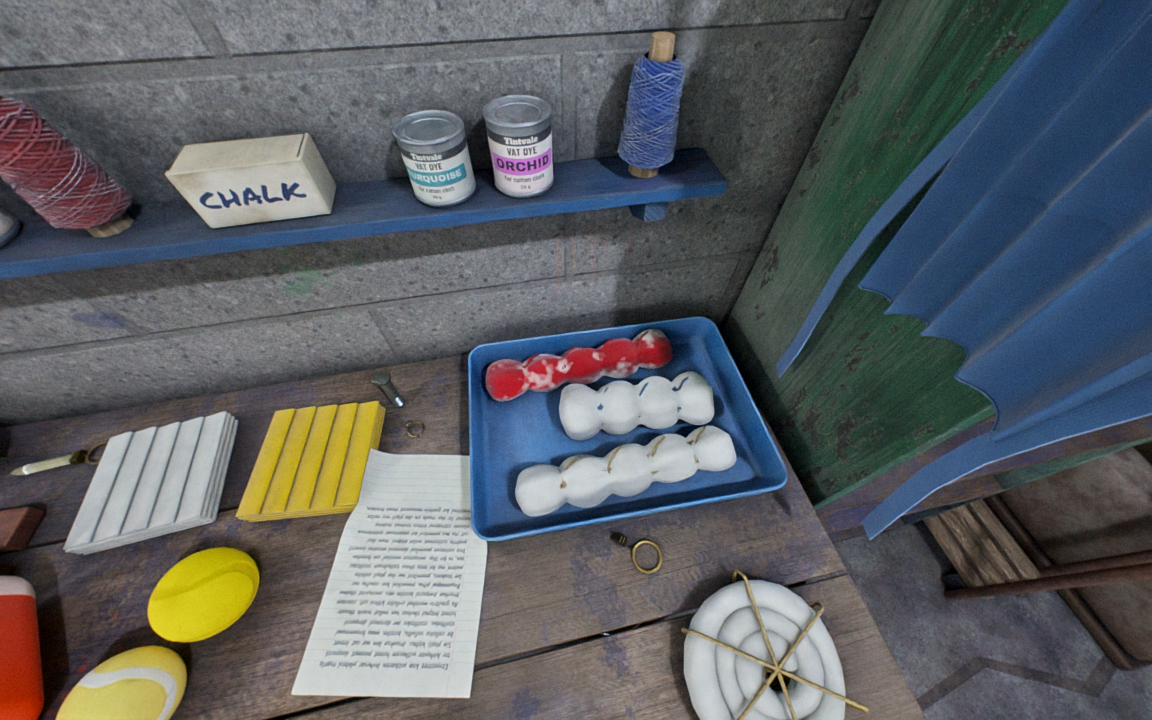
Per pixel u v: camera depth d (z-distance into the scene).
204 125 0.288
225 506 0.423
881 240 0.336
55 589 0.377
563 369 0.486
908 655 1.028
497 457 0.453
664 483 0.438
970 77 0.257
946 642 1.045
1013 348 0.224
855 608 0.375
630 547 0.401
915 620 1.073
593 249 0.456
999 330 0.238
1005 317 0.236
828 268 0.397
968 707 0.969
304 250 0.383
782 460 0.417
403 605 0.371
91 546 0.384
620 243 0.457
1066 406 0.203
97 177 0.272
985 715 0.961
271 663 0.346
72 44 0.243
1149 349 0.172
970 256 0.246
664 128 0.306
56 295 0.368
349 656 0.349
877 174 0.330
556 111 0.330
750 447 0.459
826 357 0.419
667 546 0.404
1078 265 0.199
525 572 0.389
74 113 0.268
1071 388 0.202
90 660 0.346
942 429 0.311
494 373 0.475
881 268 0.296
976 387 0.252
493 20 0.275
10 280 0.348
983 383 0.248
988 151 0.224
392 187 0.335
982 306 0.242
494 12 0.272
